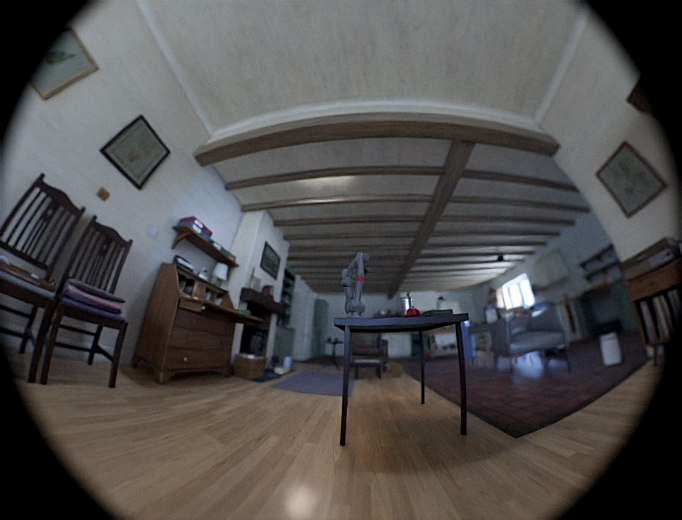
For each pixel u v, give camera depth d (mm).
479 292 6696
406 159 2082
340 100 1793
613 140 550
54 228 455
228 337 1820
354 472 453
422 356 1414
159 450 314
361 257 1258
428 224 2934
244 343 2315
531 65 929
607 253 1615
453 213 2888
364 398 1481
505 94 1334
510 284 4957
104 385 491
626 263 586
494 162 1868
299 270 5625
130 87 812
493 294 5724
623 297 1073
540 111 1304
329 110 1807
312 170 2332
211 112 1811
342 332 7328
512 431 484
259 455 503
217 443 505
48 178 394
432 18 898
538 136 1276
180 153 1611
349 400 1422
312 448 623
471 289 7119
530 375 1196
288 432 757
